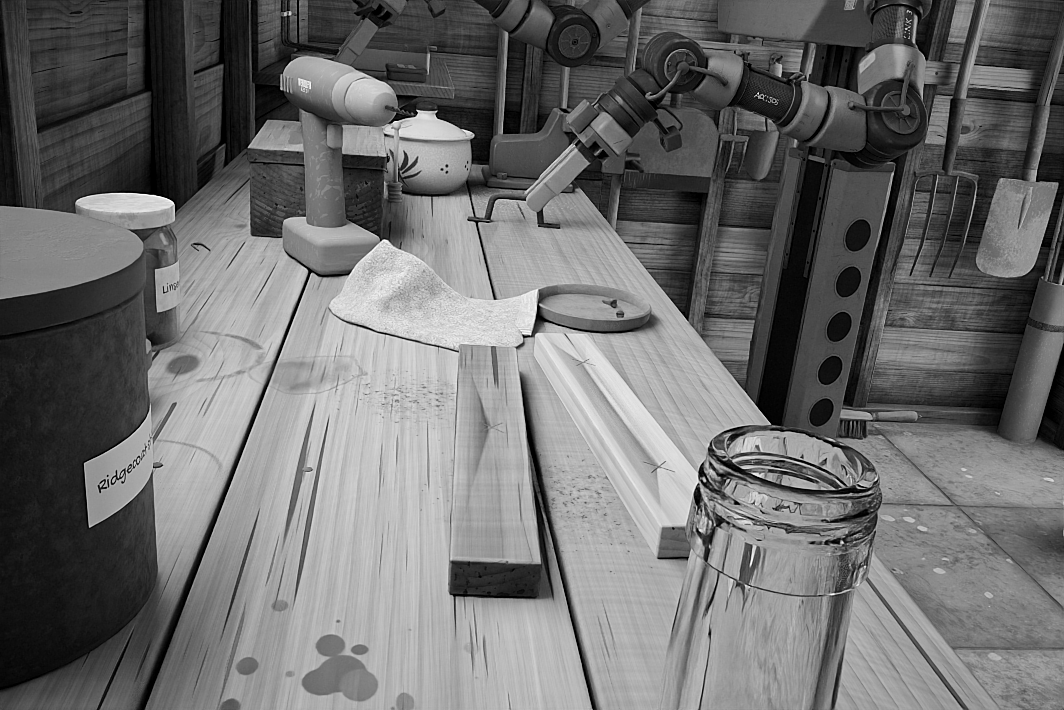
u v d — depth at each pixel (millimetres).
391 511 564
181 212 1210
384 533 541
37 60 884
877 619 503
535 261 1132
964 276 2979
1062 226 2874
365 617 468
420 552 526
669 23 2622
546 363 785
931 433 3019
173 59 1242
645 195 2784
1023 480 2752
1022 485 2720
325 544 525
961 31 2716
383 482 597
